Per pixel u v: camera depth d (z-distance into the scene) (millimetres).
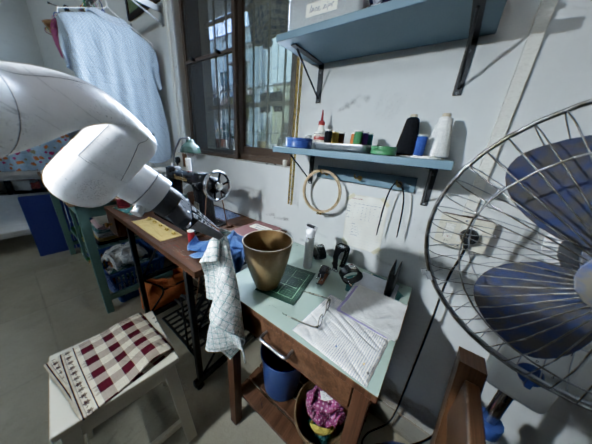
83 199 267
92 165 261
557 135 461
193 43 1245
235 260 760
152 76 1285
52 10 2380
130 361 658
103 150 263
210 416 912
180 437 841
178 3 1157
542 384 330
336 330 518
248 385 894
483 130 528
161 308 1377
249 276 701
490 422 469
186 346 1113
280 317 545
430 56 555
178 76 1247
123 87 1174
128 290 1447
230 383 812
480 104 520
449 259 639
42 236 1888
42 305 1411
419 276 702
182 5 1150
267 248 691
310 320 542
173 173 988
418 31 491
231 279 528
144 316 838
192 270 643
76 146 257
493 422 465
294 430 764
